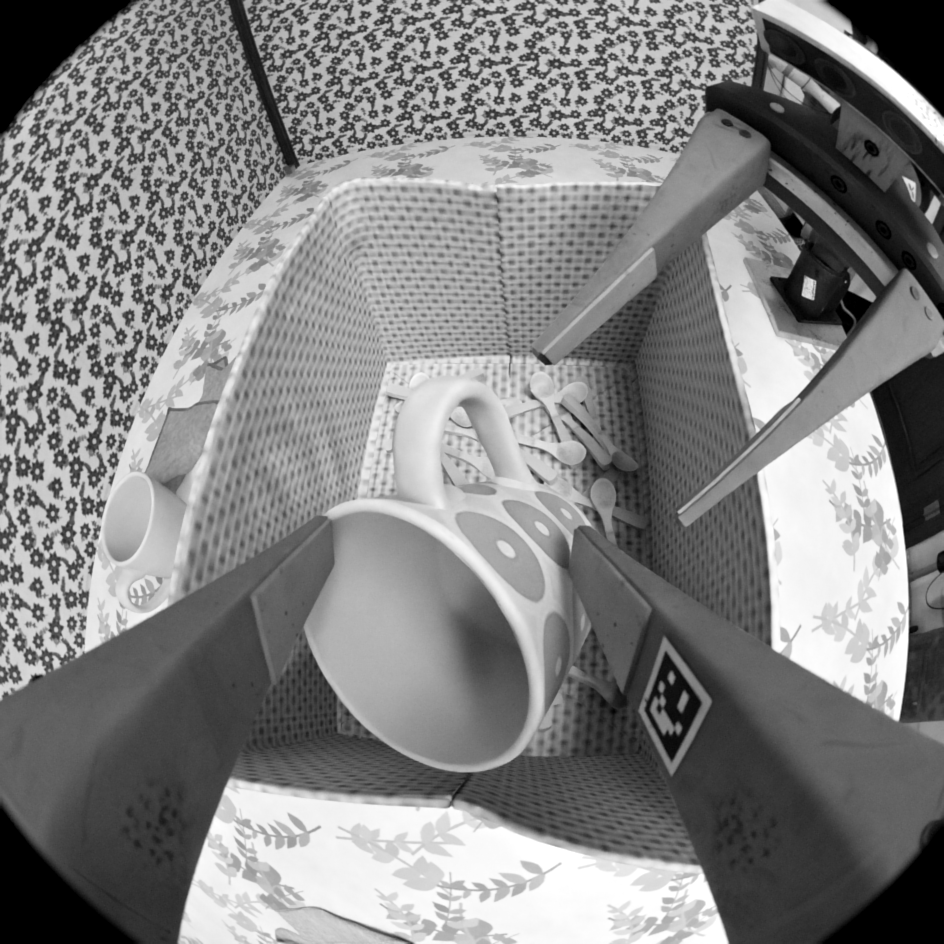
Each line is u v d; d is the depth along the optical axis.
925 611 0.768
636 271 0.108
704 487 0.100
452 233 0.244
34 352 0.230
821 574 0.281
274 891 0.195
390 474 0.353
